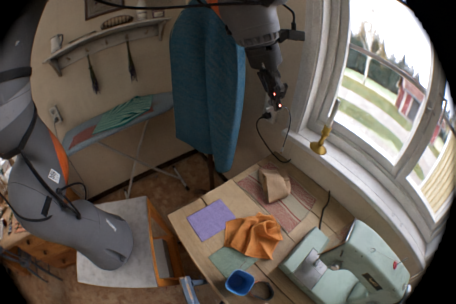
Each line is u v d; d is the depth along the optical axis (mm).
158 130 1370
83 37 449
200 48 365
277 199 525
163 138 1455
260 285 317
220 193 582
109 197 1328
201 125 540
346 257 173
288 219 479
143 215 504
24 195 94
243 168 1134
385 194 317
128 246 387
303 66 437
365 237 163
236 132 510
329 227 427
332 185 528
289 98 574
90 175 1119
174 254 803
